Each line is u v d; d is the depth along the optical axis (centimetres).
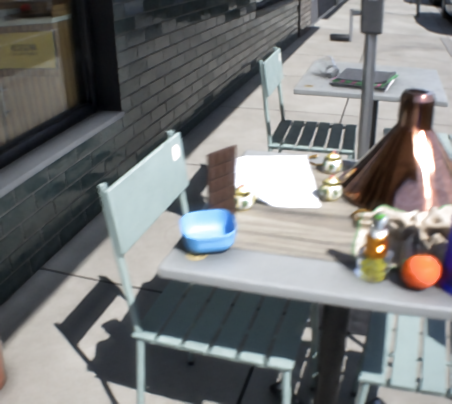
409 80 213.8
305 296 84.3
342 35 153.0
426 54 670.6
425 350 108.8
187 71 366.1
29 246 215.6
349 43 738.6
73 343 180.7
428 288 82.5
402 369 104.1
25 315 195.0
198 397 157.5
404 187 104.1
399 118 108.2
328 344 121.3
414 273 79.8
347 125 248.6
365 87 156.9
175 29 336.1
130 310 115.1
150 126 319.2
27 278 216.2
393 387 101.9
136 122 300.0
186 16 350.8
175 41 338.7
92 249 239.0
